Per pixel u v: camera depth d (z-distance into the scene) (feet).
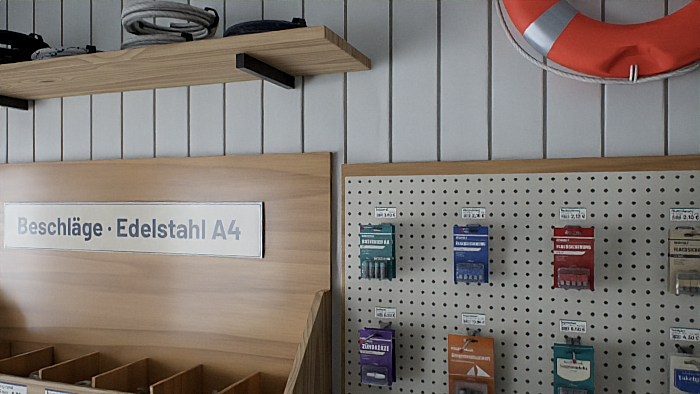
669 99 3.616
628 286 3.639
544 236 3.821
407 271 4.161
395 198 4.193
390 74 4.281
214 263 4.775
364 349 4.027
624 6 3.706
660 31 3.390
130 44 4.120
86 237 5.242
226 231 4.702
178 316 4.907
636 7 3.681
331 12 4.451
